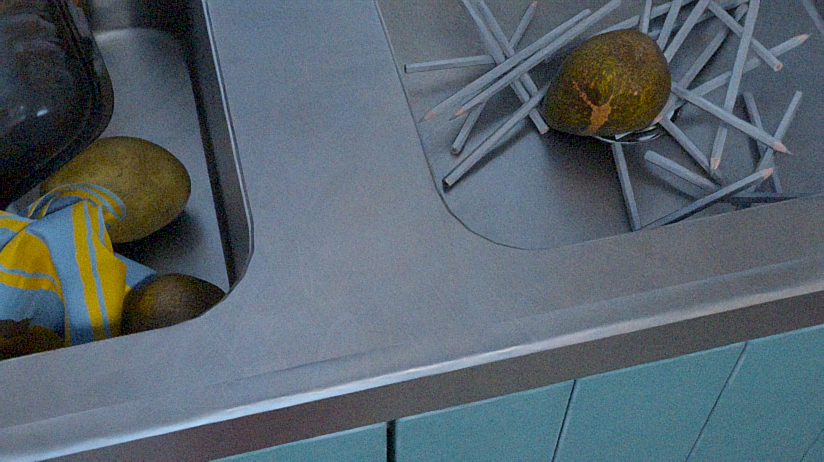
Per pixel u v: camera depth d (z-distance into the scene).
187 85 0.865
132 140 0.748
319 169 0.589
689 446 0.689
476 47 0.891
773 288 0.548
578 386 0.579
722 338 0.569
